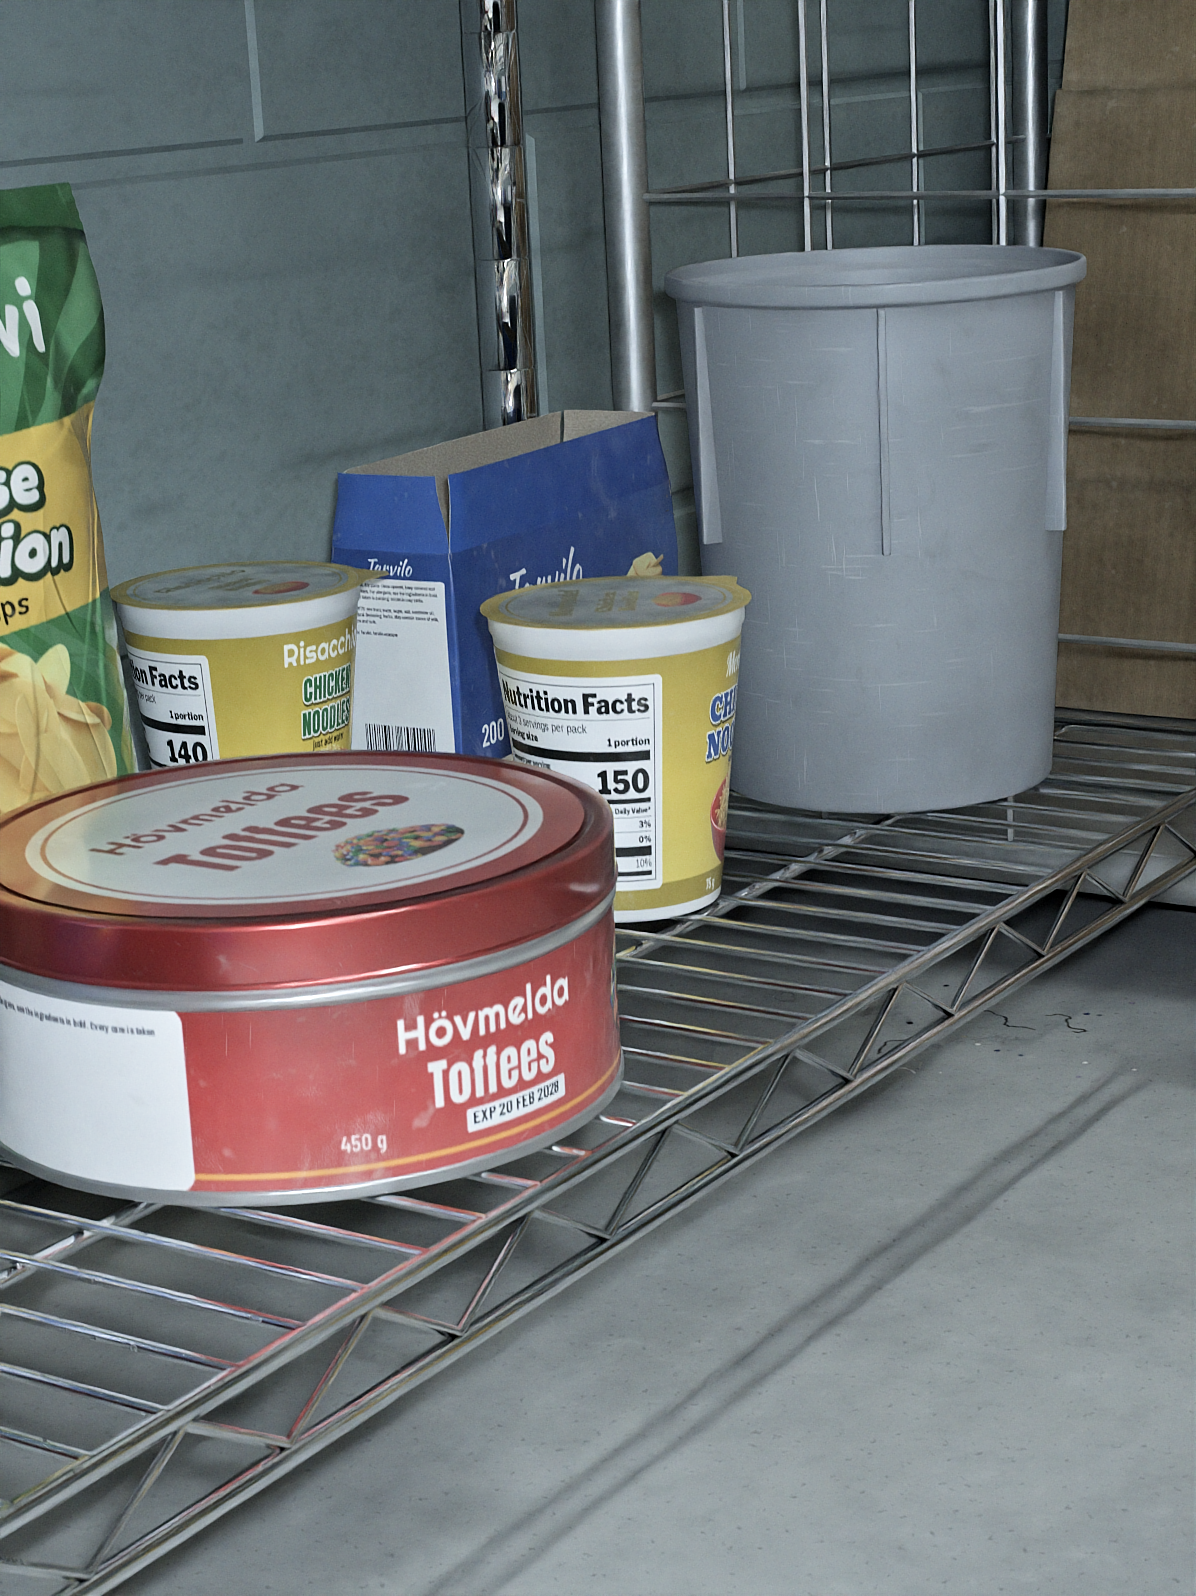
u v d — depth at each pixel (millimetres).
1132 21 1644
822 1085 1329
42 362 944
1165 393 1640
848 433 1108
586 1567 932
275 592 1081
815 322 1099
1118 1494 960
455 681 1194
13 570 938
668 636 997
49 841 873
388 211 1379
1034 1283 1118
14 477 929
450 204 1417
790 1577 920
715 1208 1201
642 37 1539
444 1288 1138
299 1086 795
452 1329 780
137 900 810
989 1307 1099
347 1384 1063
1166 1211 1177
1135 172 1646
